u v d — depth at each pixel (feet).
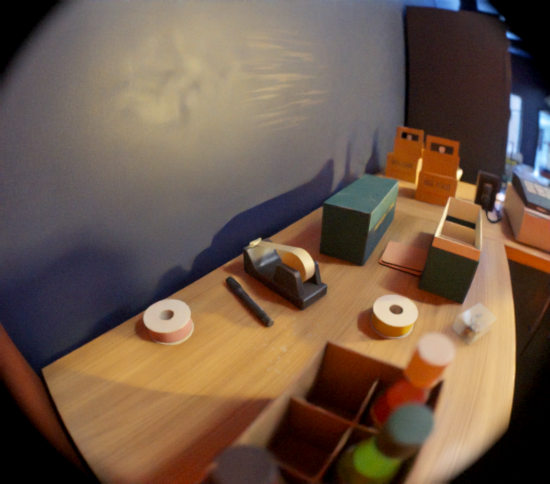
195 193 1.557
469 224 1.904
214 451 0.696
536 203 1.740
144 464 0.595
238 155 1.746
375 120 3.619
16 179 0.733
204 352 1.132
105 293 1.217
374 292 1.500
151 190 1.319
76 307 1.083
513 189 2.386
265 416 0.538
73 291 1.061
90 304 1.150
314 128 2.377
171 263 1.540
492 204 2.548
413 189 3.265
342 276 1.657
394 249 1.865
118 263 1.254
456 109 4.218
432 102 4.493
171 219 1.468
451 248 1.297
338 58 2.410
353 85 2.809
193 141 1.442
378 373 0.688
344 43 2.434
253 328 1.282
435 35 3.799
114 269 1.241
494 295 1.329
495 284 1.426
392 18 3.552
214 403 0.891
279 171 2.136
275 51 1.713
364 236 1.667
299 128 2.196
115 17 0.825
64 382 0.830
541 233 1.699
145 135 1.200
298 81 2.015
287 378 1.012
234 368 1.059
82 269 1.089
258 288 1.569
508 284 1.399
